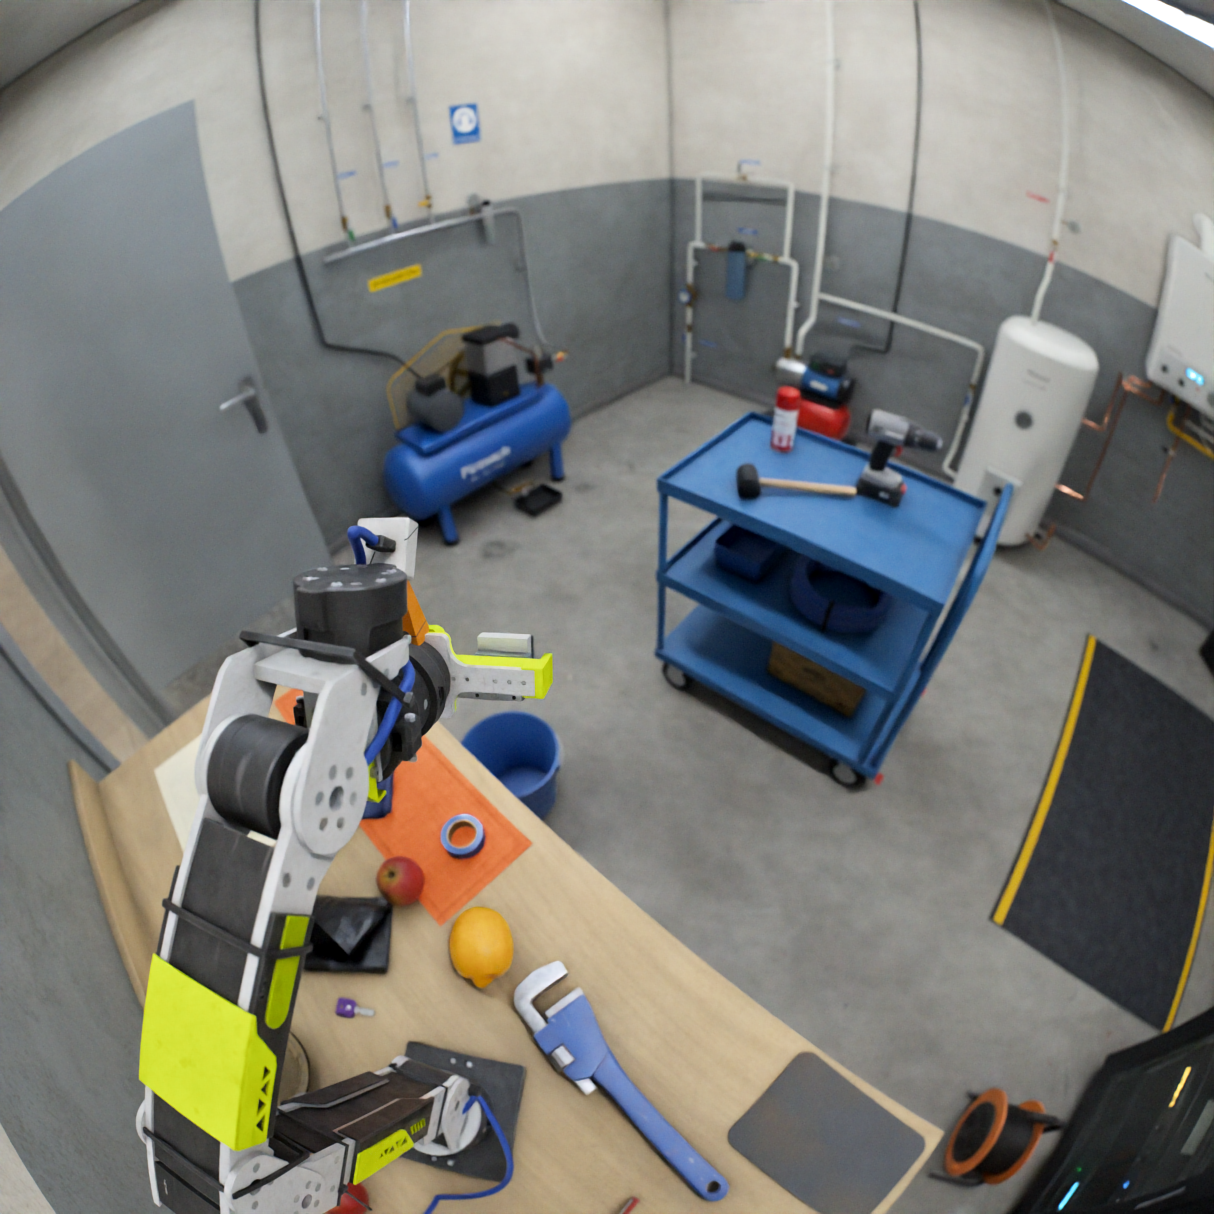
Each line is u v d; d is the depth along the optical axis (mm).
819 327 2941
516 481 3000
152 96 933
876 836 1615
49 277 886
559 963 629
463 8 1516
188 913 209
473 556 2589
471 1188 462
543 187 2416
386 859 745
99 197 870
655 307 3449
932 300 2397
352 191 1812
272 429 1747
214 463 1635
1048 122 1363
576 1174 477
